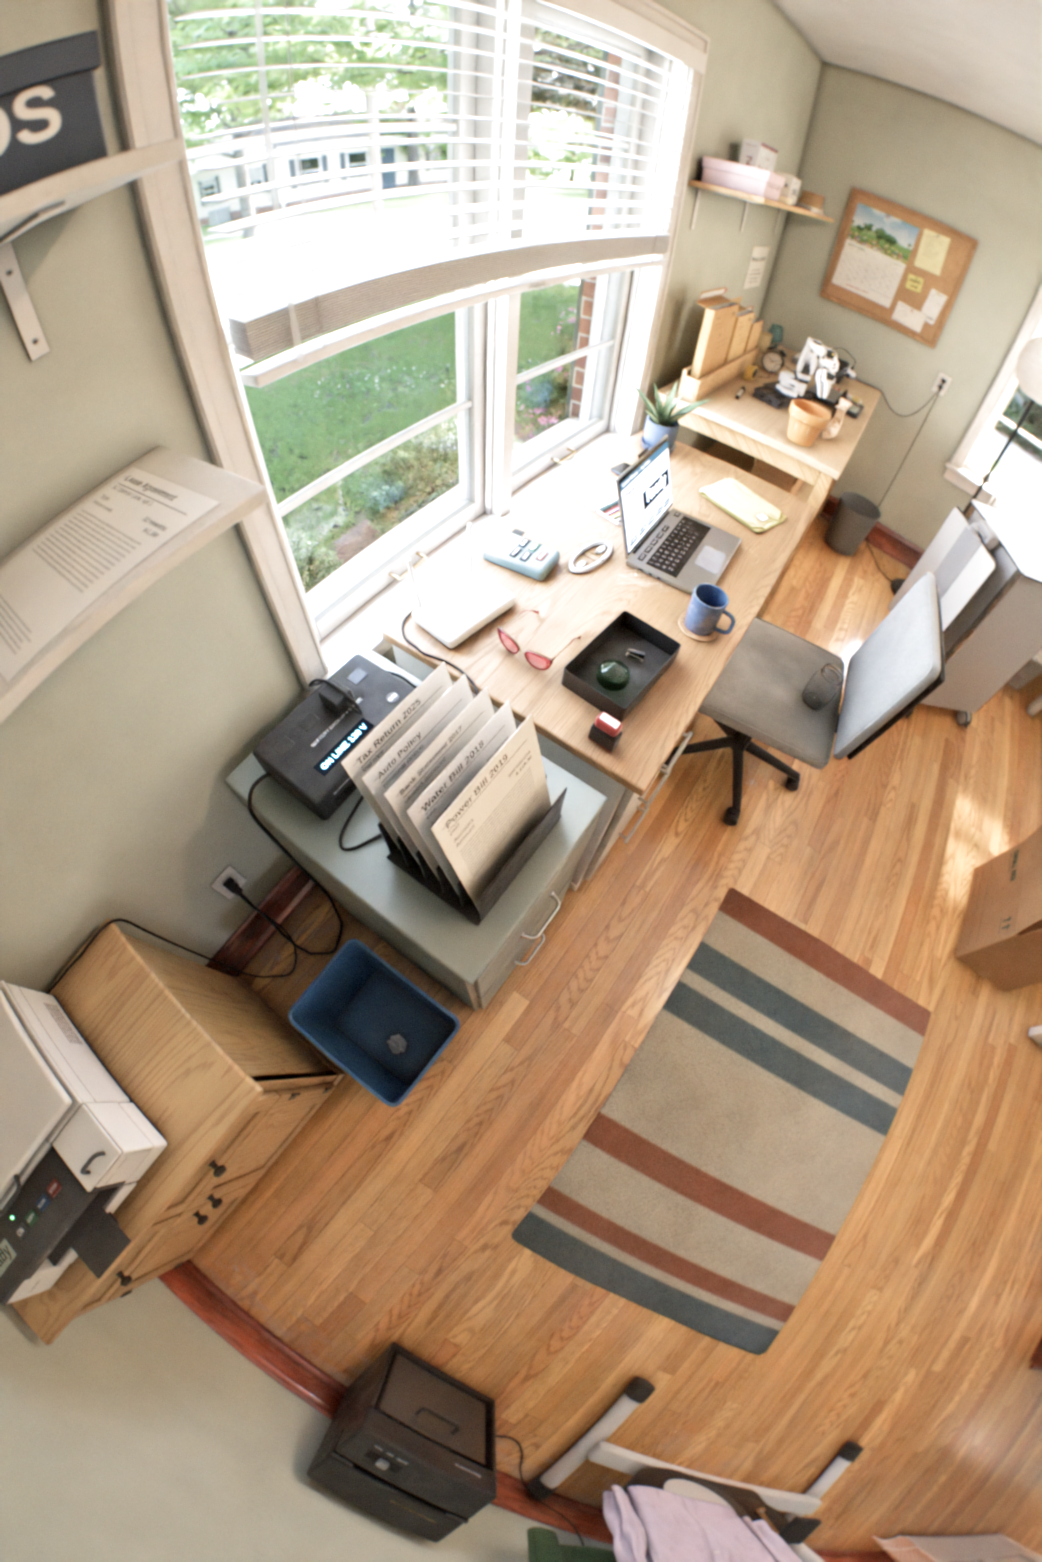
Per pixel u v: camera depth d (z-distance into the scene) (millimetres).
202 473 521
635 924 1617
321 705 988
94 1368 483
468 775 766
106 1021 775
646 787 1007
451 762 722
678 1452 781
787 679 1519
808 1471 667
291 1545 295
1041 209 827
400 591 1299
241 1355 820
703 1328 1010
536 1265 1127
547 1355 984
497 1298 1074
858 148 1132
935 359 1731
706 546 1345
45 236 267
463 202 737
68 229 281
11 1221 457
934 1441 618
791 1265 1093
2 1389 278
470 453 1275
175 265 405
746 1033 1452
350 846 947
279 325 564
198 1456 424
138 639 719
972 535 1429
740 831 1778
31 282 293
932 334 1642
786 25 590
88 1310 566
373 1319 1018
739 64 686
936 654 1022
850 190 1330
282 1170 1216
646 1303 1061
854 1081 1366
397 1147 1278
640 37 458
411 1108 1335
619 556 1322
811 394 1720
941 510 2274
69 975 804
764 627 1617
